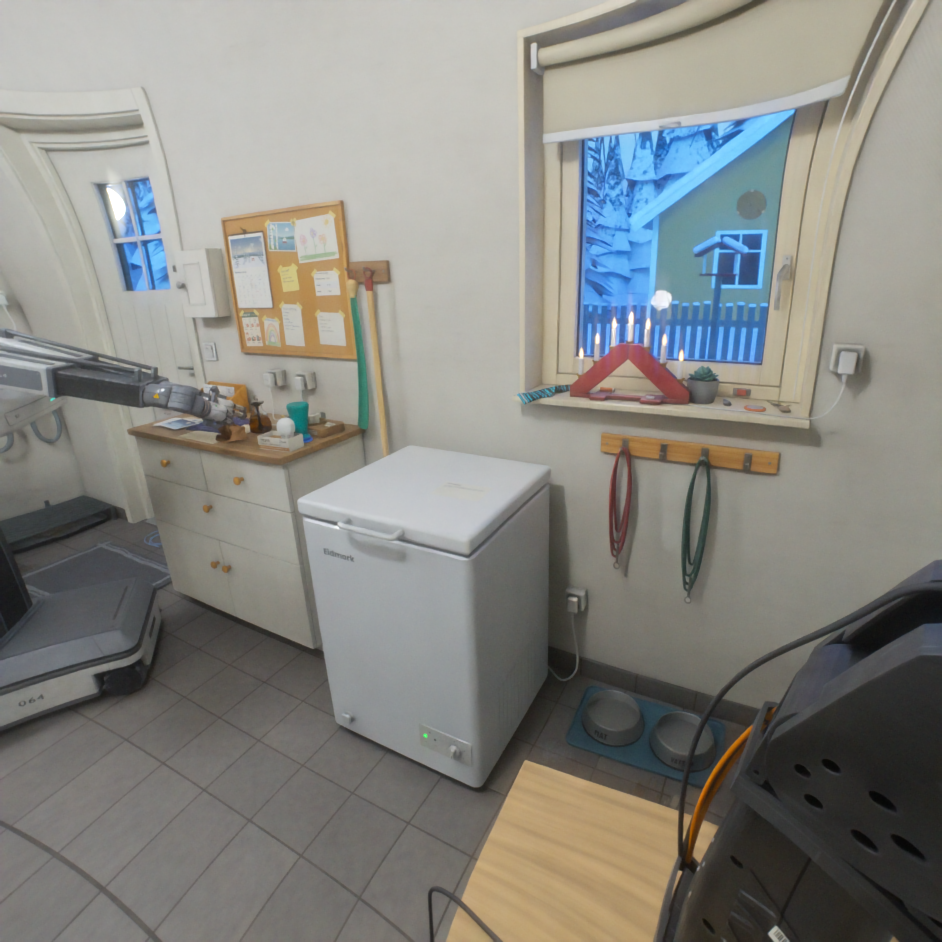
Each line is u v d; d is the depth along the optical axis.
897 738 0.200
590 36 1.310
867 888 0.241
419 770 1.574
